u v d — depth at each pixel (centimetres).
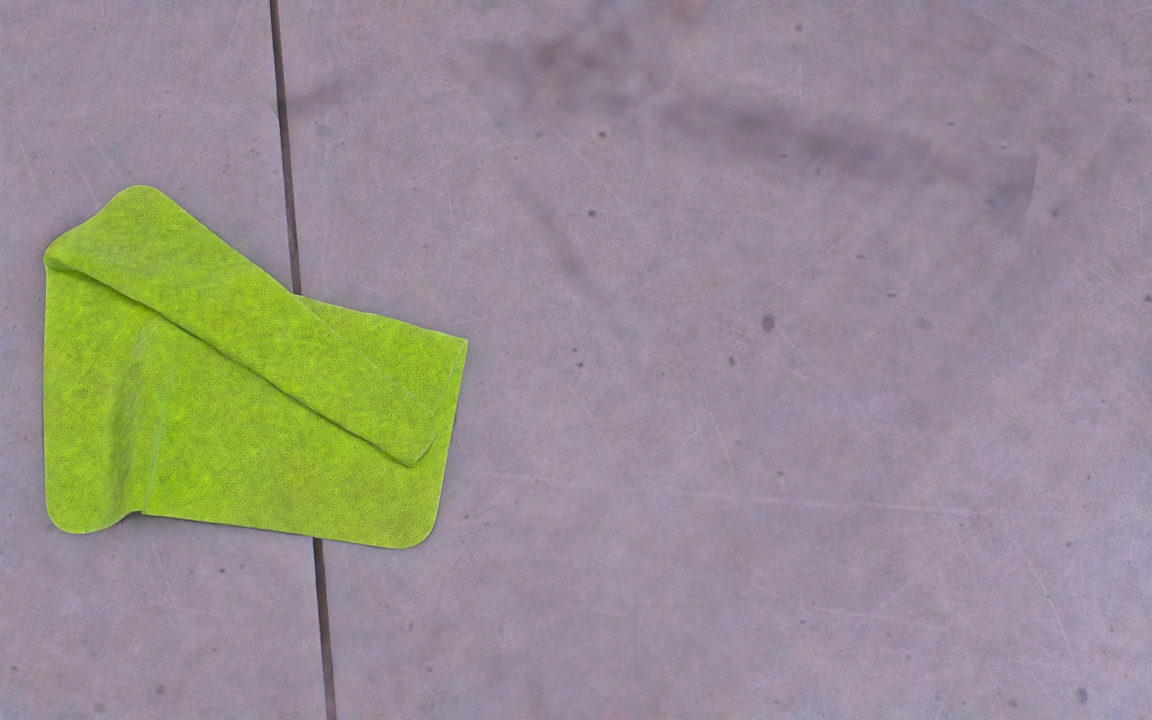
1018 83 109.1
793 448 100.8
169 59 110.0
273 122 108.4
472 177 107.0
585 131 108.1
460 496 99.9
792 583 98.0
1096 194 106.4
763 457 100.6
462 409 101.7
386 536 98.8
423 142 107.9
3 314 104.0
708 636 97.0
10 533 99.3
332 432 101.0
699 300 104.1
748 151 107.5
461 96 109.0
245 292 103.0
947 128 108.0
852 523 99.2
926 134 107.9
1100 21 110.6
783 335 103.3
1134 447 100.7
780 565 98.4
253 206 106.4
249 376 102.2
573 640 97.0
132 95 109.1
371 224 105.9
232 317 102.0
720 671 96.3
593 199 106.4
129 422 99.9
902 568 98.3
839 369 102.5
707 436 101.1
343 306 104.1
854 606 97.6
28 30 110.8
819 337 103.2
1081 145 107.6
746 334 103.3
